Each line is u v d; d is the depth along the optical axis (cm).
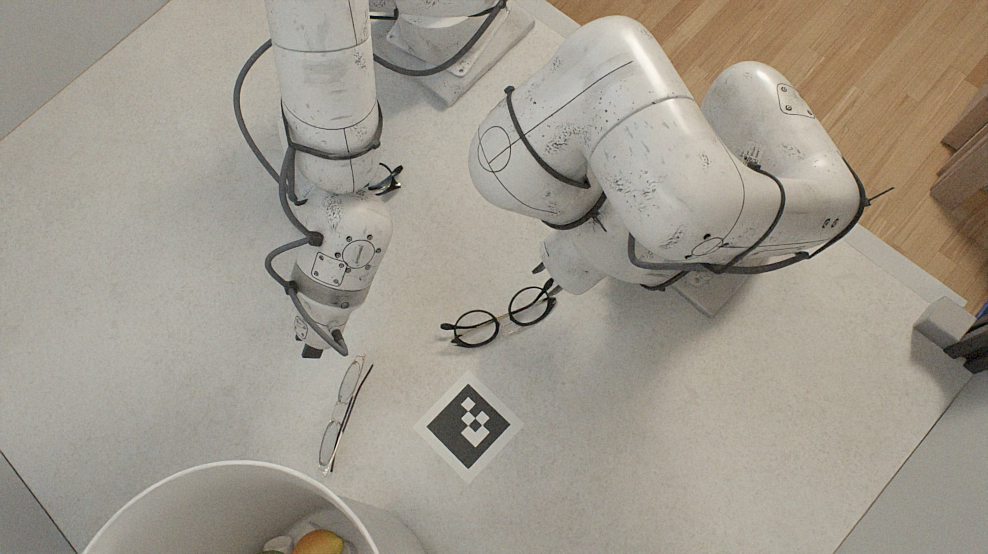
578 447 80.3
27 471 84.7
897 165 175.4
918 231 169.6
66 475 84.1
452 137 94.4
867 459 77.4
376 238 67.0
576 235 61.5
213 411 85.1
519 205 52.2
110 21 100.9
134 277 91.7
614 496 78.3
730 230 44.5
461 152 93.6
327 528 79.4
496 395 83.0
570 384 82.7
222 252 91.8
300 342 87.0
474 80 96.1
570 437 80.7
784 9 192.4
